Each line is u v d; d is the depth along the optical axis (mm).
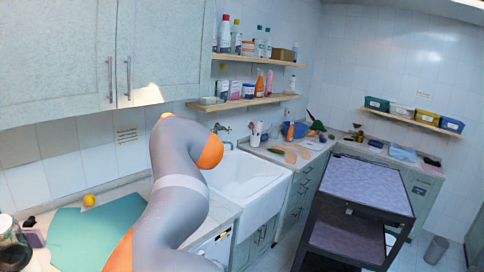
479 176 1851
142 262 323
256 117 2215
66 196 1009
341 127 2895
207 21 1029
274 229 1936
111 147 1173
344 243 1322
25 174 827
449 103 1980
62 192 999
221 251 1237
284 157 1913
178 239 442
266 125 2408
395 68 2299
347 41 2583
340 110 2855
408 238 2155
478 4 1064
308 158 1928
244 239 1445
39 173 883
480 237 1608
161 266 322
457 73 1850
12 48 476
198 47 1051
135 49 815
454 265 1743
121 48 763
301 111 3028
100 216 990
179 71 1013
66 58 626
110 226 942
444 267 1747
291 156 1935
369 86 2548
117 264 322
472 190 1923
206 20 1022
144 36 825
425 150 2256
